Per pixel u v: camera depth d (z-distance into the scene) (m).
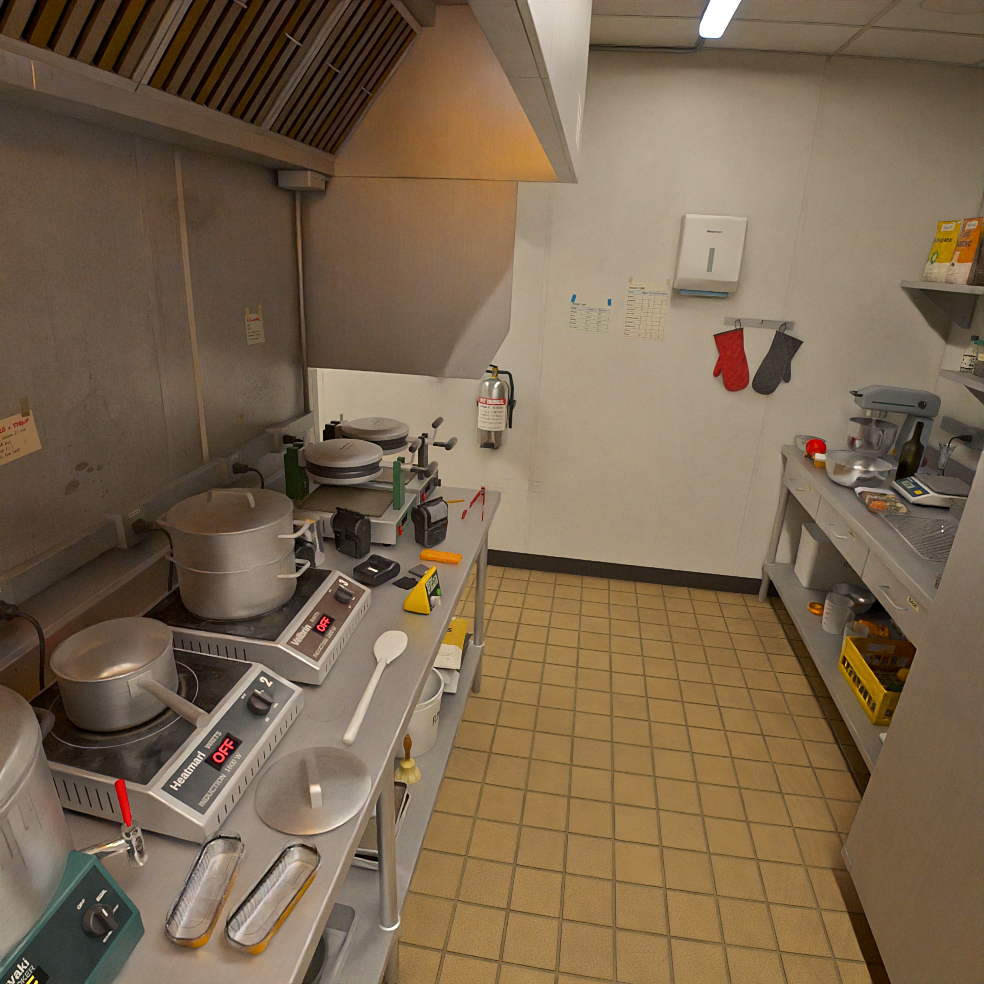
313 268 2.209
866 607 2.887
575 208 3.041
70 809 0.955
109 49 1.031
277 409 2.148
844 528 2.407
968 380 2.318
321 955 1.333
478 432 3.362
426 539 1.887
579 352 3.276
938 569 1.926
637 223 3.020
